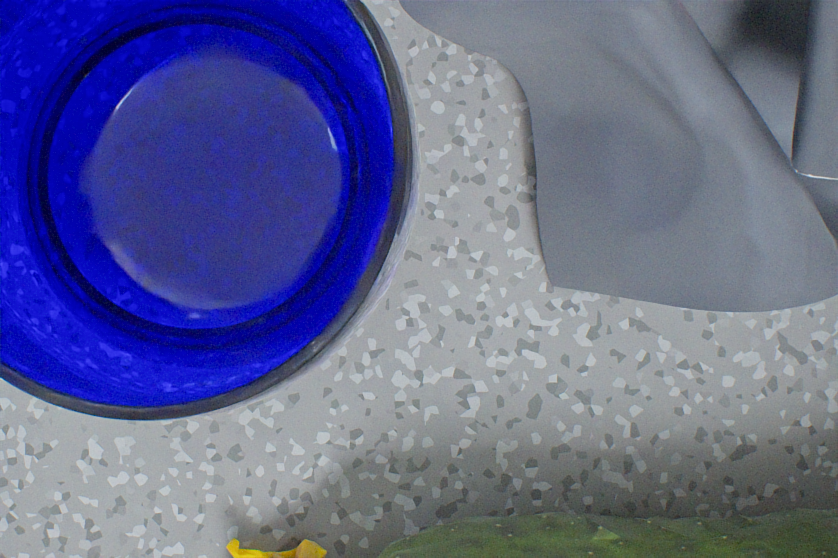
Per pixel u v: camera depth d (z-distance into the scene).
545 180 0.320
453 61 0.331
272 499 0.331
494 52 0.307
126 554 0.333
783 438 0.323
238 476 0.332
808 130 0.275
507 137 0.329
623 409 0.325
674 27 0.279
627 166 0.304
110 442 0.334
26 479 0.335
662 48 0.279
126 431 0.334
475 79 0.330
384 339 0.330
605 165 0.308
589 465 0.326
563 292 0.327
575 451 0.326
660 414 0.325
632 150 0.302
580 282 0.319
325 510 0.330
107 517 0.334
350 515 0.329
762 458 0.323
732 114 0.282
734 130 0.282
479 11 0.292
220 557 0.331
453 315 0.329
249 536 0.331
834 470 0.321
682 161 0.294
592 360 0.326
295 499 0.330
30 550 0.335
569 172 0.315
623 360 0.326
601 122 0.306
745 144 0.283
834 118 0.272
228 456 0.332
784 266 0.288
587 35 0.285
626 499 0.325
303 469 0.330
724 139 0.283
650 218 0.302
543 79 0.310
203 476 0.332
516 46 0.302
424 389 0.329
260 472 0.331
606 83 0.297
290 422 0.331
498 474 0.327
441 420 0.328
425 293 0.330
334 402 0.330
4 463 0.336
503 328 0.328
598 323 0.326
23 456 0.335
